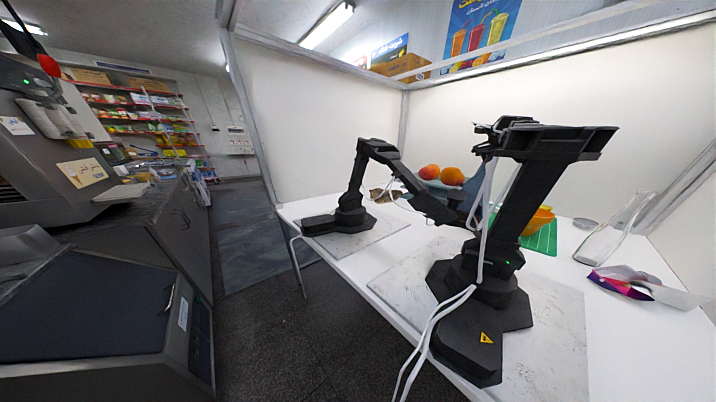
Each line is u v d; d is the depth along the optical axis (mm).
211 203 2781
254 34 626
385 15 1781
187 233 1092
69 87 1973
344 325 976
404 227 698
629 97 628
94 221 669
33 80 617
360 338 913
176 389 530
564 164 214
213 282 1252
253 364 799
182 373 527
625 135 659
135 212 756
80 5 1723
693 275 433
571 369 262
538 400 229
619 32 582
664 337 320
